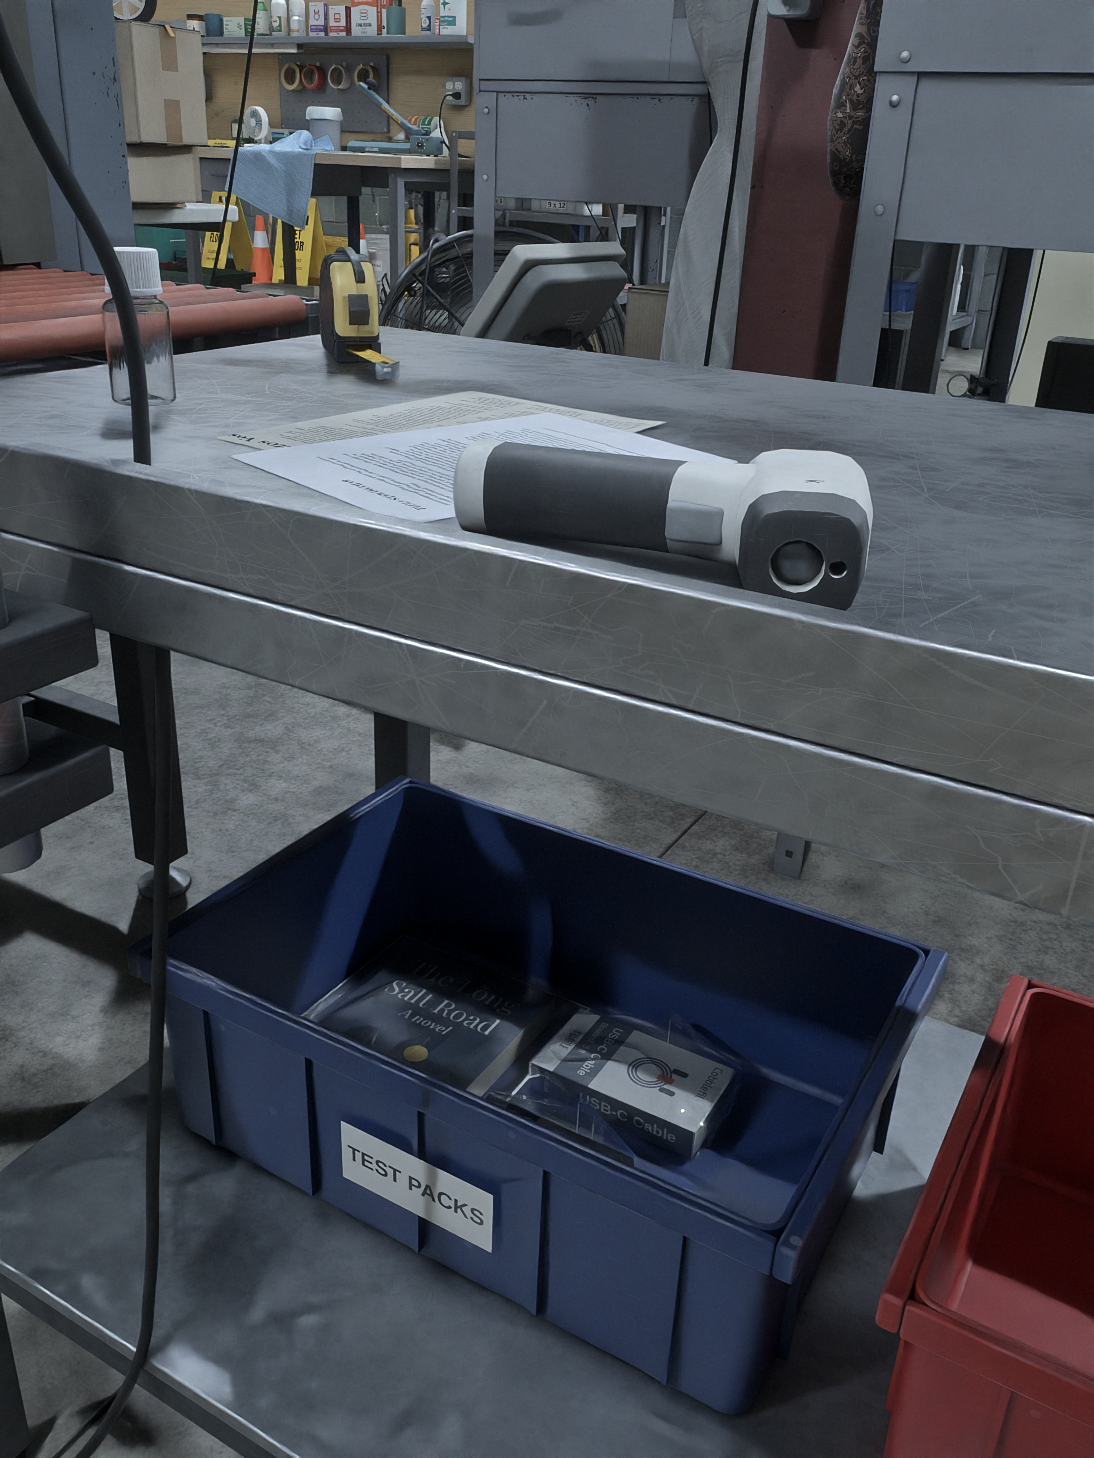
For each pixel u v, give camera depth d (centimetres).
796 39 158.0
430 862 103.6
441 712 38.9
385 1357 70.1
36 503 45.5
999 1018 76.6
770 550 40.0
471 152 533.2
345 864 96.6
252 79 577.1
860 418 75.9
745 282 172.0
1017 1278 76.3
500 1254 72.2
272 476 56.7
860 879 175.2
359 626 39.6
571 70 208.4
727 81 184.7
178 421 67.0
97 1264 75.1
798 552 40.4
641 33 200.4
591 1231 67.3
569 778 200.1
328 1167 78.1
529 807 190.6
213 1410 67.5
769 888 172.0
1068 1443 55.8
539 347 98.6
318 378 81.2
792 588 40.8
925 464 64.7
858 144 140.2
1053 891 30.6
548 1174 67.4
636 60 202.3
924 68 131.0
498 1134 67.3
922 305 193.1
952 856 31.7
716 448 66.2
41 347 86.0
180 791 161.3
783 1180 82.9
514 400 76.5
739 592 33.0
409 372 84.9
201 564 42.1
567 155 214.6
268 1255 76.3
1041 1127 82.6
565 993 100.3
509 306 187.5
